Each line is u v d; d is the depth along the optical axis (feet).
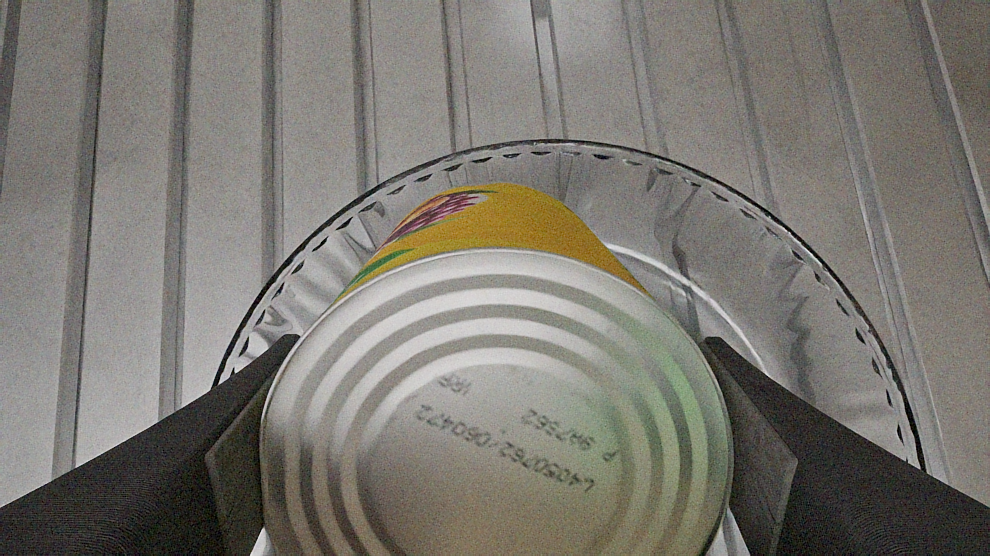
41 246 1.018
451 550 0.339
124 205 1.029
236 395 0.320
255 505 0.322
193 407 0.308
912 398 0.947
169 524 0.246
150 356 0.967
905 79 1.030
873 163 0.997
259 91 1.070
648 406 0.323
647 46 1.067
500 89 1.054
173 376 0.989
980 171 0.987
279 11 1.153
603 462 0.328
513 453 0.325
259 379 0.341
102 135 1.062
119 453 0.268
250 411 0.316
